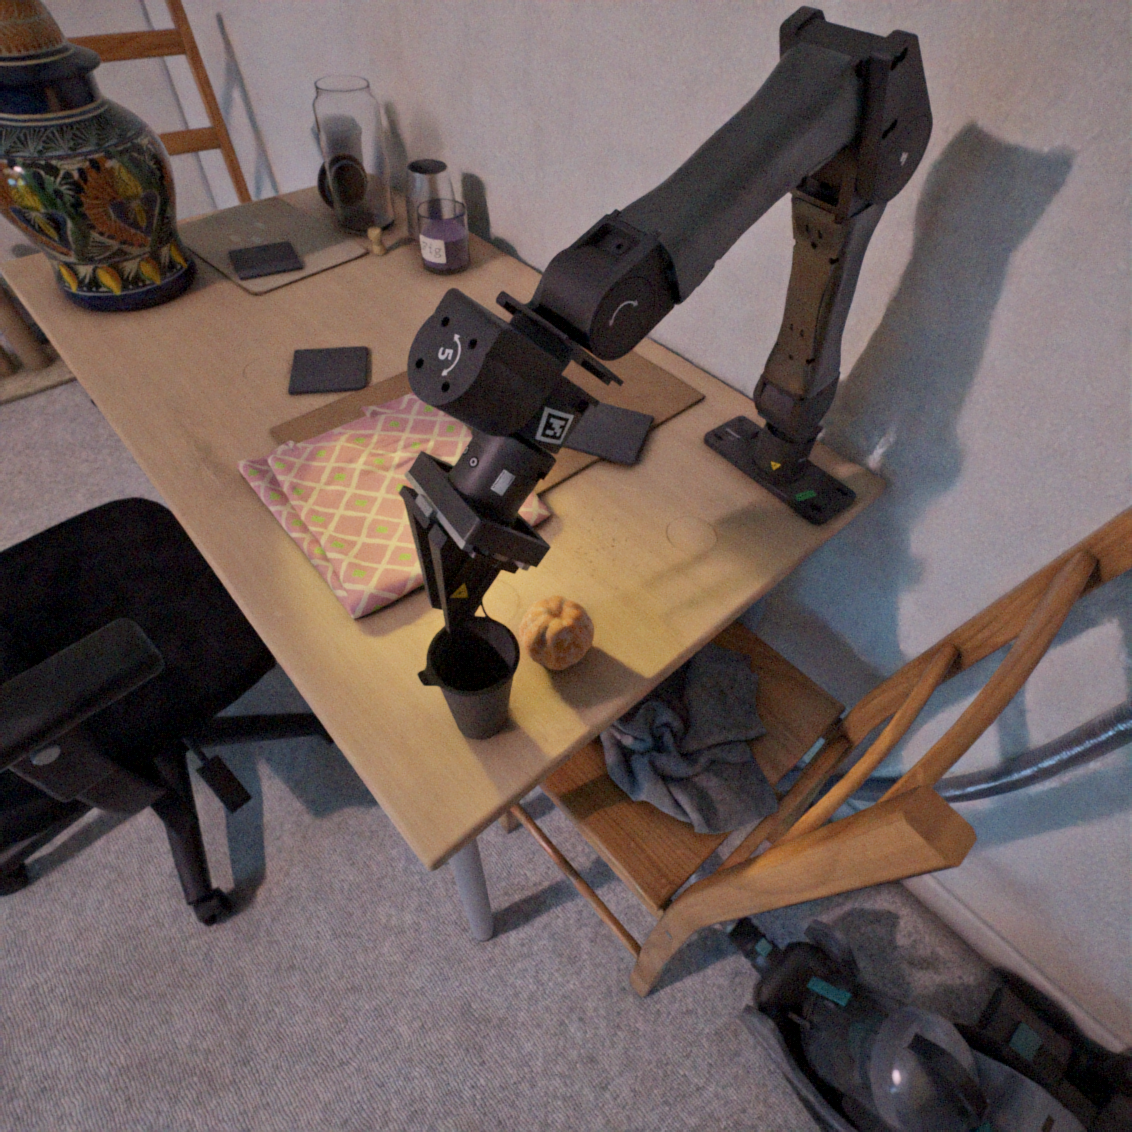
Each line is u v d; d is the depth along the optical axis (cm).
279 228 116.5
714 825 80.9
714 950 112.9
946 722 95.7
